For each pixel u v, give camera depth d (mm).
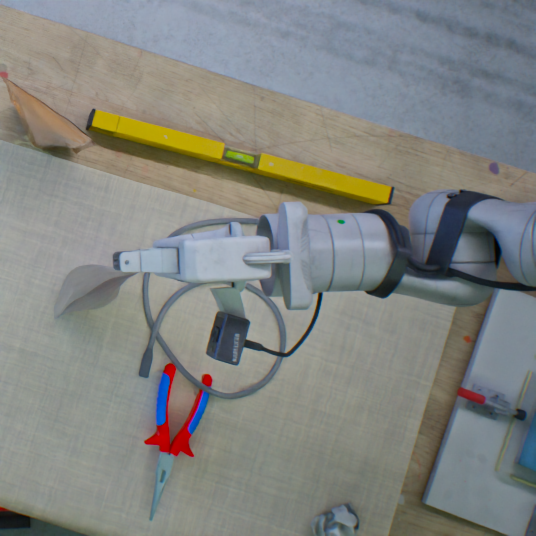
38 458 1360
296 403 1368
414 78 2267
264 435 1365
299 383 1369
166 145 1343
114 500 1355
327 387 1369
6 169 1385
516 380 1358
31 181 1384
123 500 1355
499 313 1363
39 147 1382
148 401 1367
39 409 1366
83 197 1384
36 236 1380
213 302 1375
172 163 1389
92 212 1383
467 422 1354
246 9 2274
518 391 1357
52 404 1367
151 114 1393
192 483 1361
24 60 1396
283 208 886
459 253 915
